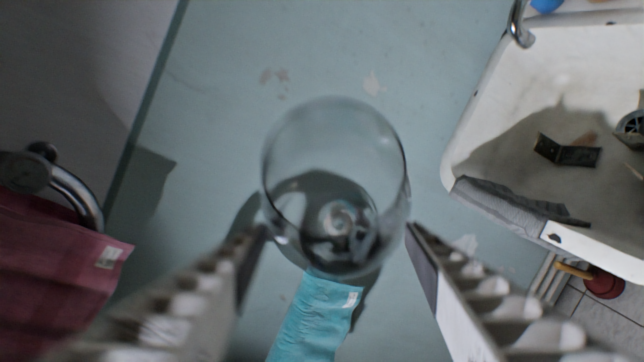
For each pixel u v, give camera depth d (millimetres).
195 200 705
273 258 811
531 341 93
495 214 713
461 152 850
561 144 826
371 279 945
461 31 826
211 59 641
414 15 768
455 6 801
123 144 628
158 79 618
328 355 827
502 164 895
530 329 92
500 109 850
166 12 595
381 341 1030
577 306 1275
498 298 104
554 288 1248
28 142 575
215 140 685
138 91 613
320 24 697
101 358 83
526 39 528
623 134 656
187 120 656
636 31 622
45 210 562
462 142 843
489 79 822
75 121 591
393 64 784
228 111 679
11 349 557
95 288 572
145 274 710
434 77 835
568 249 594
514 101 856
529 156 878
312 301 762
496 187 838
